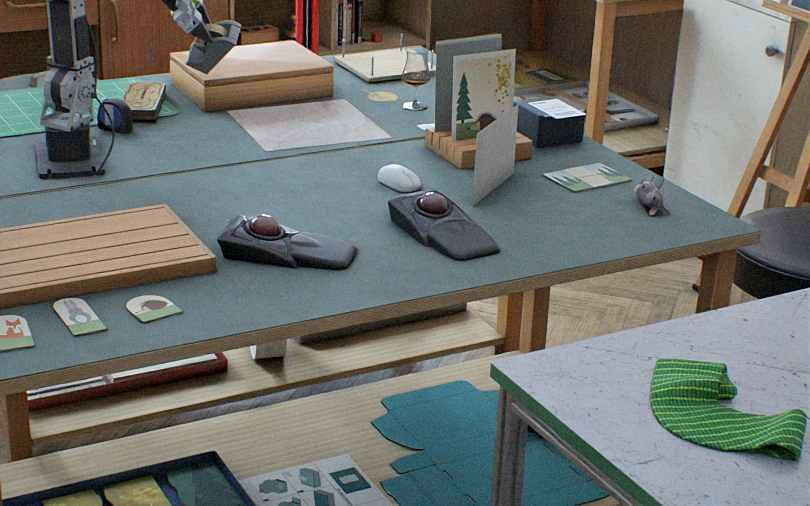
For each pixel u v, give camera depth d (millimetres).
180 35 4807
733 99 4313
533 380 1864
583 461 1767
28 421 2948
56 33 2804
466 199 2774
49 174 2820
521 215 2708
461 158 2914
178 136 3051
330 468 2905
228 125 3127
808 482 1661
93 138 2989
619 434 1746
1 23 4512
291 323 2263
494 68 2953
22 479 2832
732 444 1722
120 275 2348
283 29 5419
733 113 4323
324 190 2792
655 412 1790
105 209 2665
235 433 3018
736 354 1950
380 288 2391
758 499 1625
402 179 2795
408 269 2465
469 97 2948
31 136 3019
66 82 2807
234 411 3493
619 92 5332
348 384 3636
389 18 5584
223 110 3221
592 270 2517
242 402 3535
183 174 2845
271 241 2472
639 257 2558
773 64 4132
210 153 2961
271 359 3324
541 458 2963
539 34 5807
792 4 3854
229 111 3213
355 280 2416
